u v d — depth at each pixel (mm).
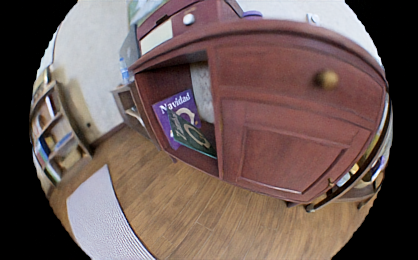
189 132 499
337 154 129
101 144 962
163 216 386
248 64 161
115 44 826
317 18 151
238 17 220
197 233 317
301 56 105
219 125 273
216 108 249
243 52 153
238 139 265
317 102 123
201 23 174
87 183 427
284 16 273
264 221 325
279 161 238
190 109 723
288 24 78
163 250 216
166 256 189
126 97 866
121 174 605
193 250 237
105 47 717
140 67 322
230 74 189
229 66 181
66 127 470
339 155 123
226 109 237
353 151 90
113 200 393
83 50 442
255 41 131
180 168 681
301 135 169
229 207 429
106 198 388
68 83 411
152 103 504
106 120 1045
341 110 95
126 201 422
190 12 163
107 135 1071
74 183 354
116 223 265
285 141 203
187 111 700
